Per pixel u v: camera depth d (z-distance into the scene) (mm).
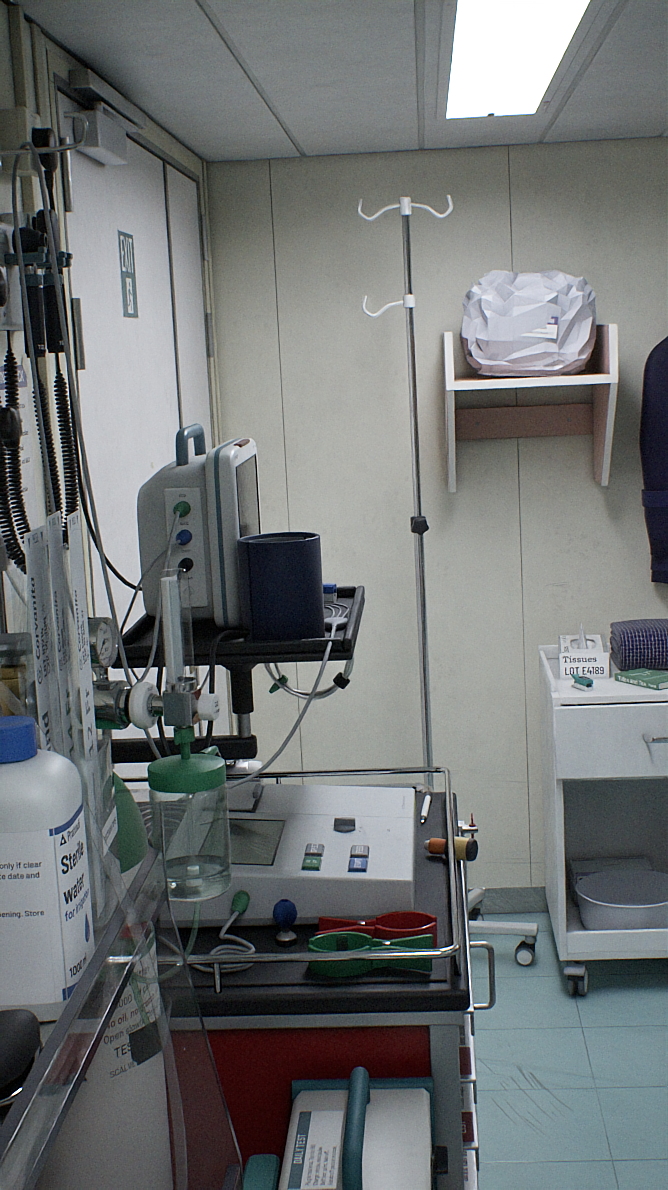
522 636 4181
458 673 4207
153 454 3122
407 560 4165
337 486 4144
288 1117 1709
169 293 3397
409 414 4104
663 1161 2984
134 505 2901
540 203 4000
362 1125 1493
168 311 3375
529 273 3730
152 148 3216
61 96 2431
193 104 3066
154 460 3131
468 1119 1798
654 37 2594
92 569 2495
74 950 1098
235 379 4114
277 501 4159
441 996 1659
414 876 1917
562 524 4128
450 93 3067
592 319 3741
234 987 1694
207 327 3929
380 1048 1691
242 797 2112
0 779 1074
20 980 1086
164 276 3340
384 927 1762
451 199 4010
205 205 3978
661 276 4012
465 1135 1762
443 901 1913
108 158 2649
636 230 3997
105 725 1451
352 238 4039
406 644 4202
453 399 3696
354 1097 1541
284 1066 1700
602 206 3993
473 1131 1770
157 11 2208
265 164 4022
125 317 2885
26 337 1859
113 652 1474
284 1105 1707
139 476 2962
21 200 2150
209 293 4013
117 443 2765
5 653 1458
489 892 4298
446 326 4062
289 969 1728
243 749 2148
